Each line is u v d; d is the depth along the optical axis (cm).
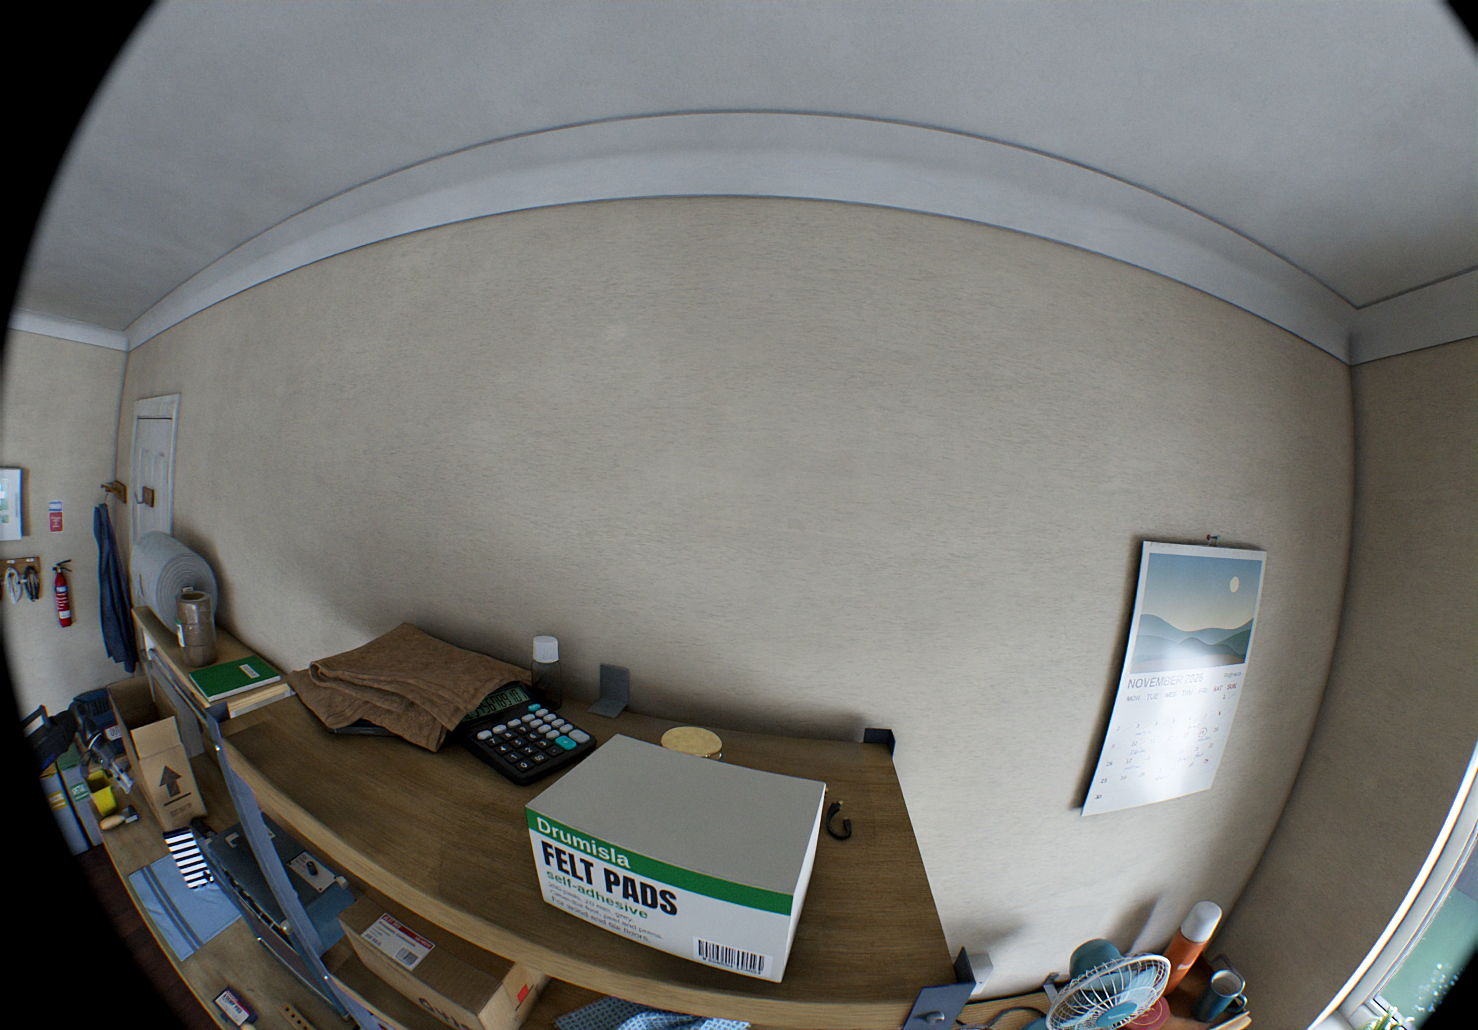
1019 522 57.6
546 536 59.0
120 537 65.8
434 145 47.4
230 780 19.7
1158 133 37.0
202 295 60.3
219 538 61.6
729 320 58.3
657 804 26.6
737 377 58.3
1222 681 55.3
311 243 58.6
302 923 21.9
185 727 64.2
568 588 59.0
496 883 23.1
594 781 27.6
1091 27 26.4
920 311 57.8
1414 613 36.4
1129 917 57.2
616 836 22.6
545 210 58.9
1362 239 31.7
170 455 60.8
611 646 58.9
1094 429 57.3
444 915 19.1
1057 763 57.6
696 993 18.7
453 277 59.3
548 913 22.1
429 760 34.4
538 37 32.6
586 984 18.9
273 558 60.8
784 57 39.6
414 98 36.2
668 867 21.3
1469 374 23.6
